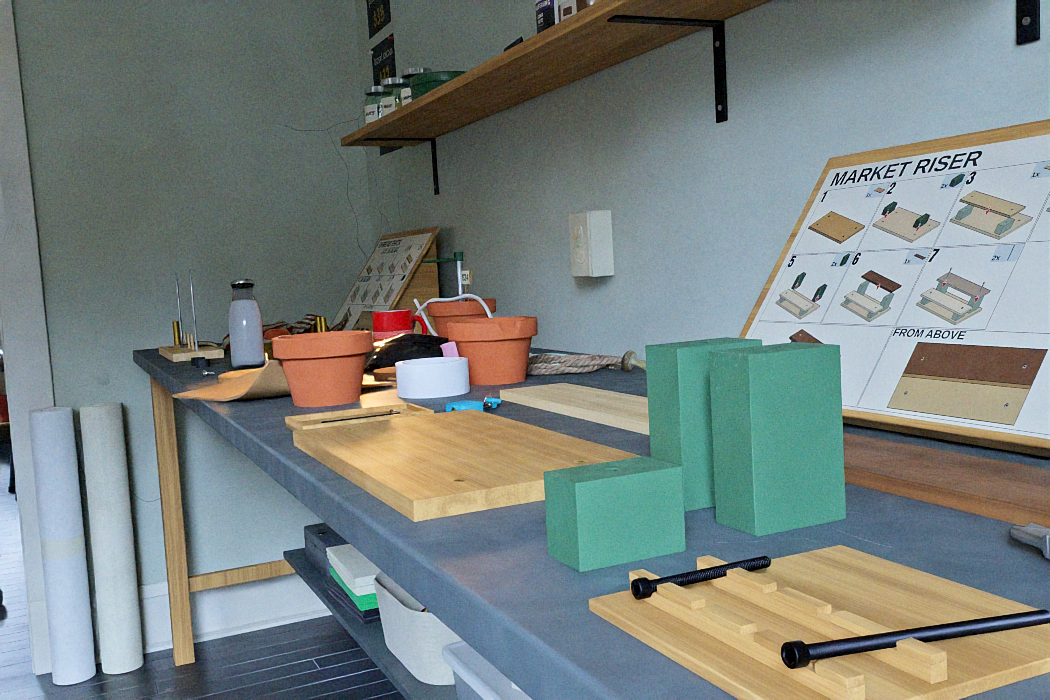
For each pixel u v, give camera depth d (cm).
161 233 284.4
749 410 59.9
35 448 262.0
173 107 284.1
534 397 119.9
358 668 264.6
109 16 276.2
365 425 103.7
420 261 239.8
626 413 103.4
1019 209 90.6
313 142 301.0
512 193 214.2
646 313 169.8
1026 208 90.0
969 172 98.5
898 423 87.2
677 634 44.1
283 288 299.4
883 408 91.2
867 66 120.5
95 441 266.3
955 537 58.2
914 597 47.1
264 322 297.5
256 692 253.7
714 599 48.2
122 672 271.7
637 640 45.2
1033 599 47.8
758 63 138.2
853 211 110.2
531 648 46.2
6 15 264.4
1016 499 61.3
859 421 92.2
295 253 300.4
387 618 204.6
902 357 92.6
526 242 210.1
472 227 236.1
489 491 71.0
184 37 284.4
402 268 246.8
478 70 175.1
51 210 272.5
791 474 61.4
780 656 39.5
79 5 273.0
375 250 279.0
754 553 57.2
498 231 222.6
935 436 85.1
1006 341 84.0
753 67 139.3
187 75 285.2
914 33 113.8
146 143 281.6
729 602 47.7
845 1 122.8
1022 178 92.4
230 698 251.1
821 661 37.8
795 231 117.3
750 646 41.2
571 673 42.7
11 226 267.1
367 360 176.2
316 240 302.8
